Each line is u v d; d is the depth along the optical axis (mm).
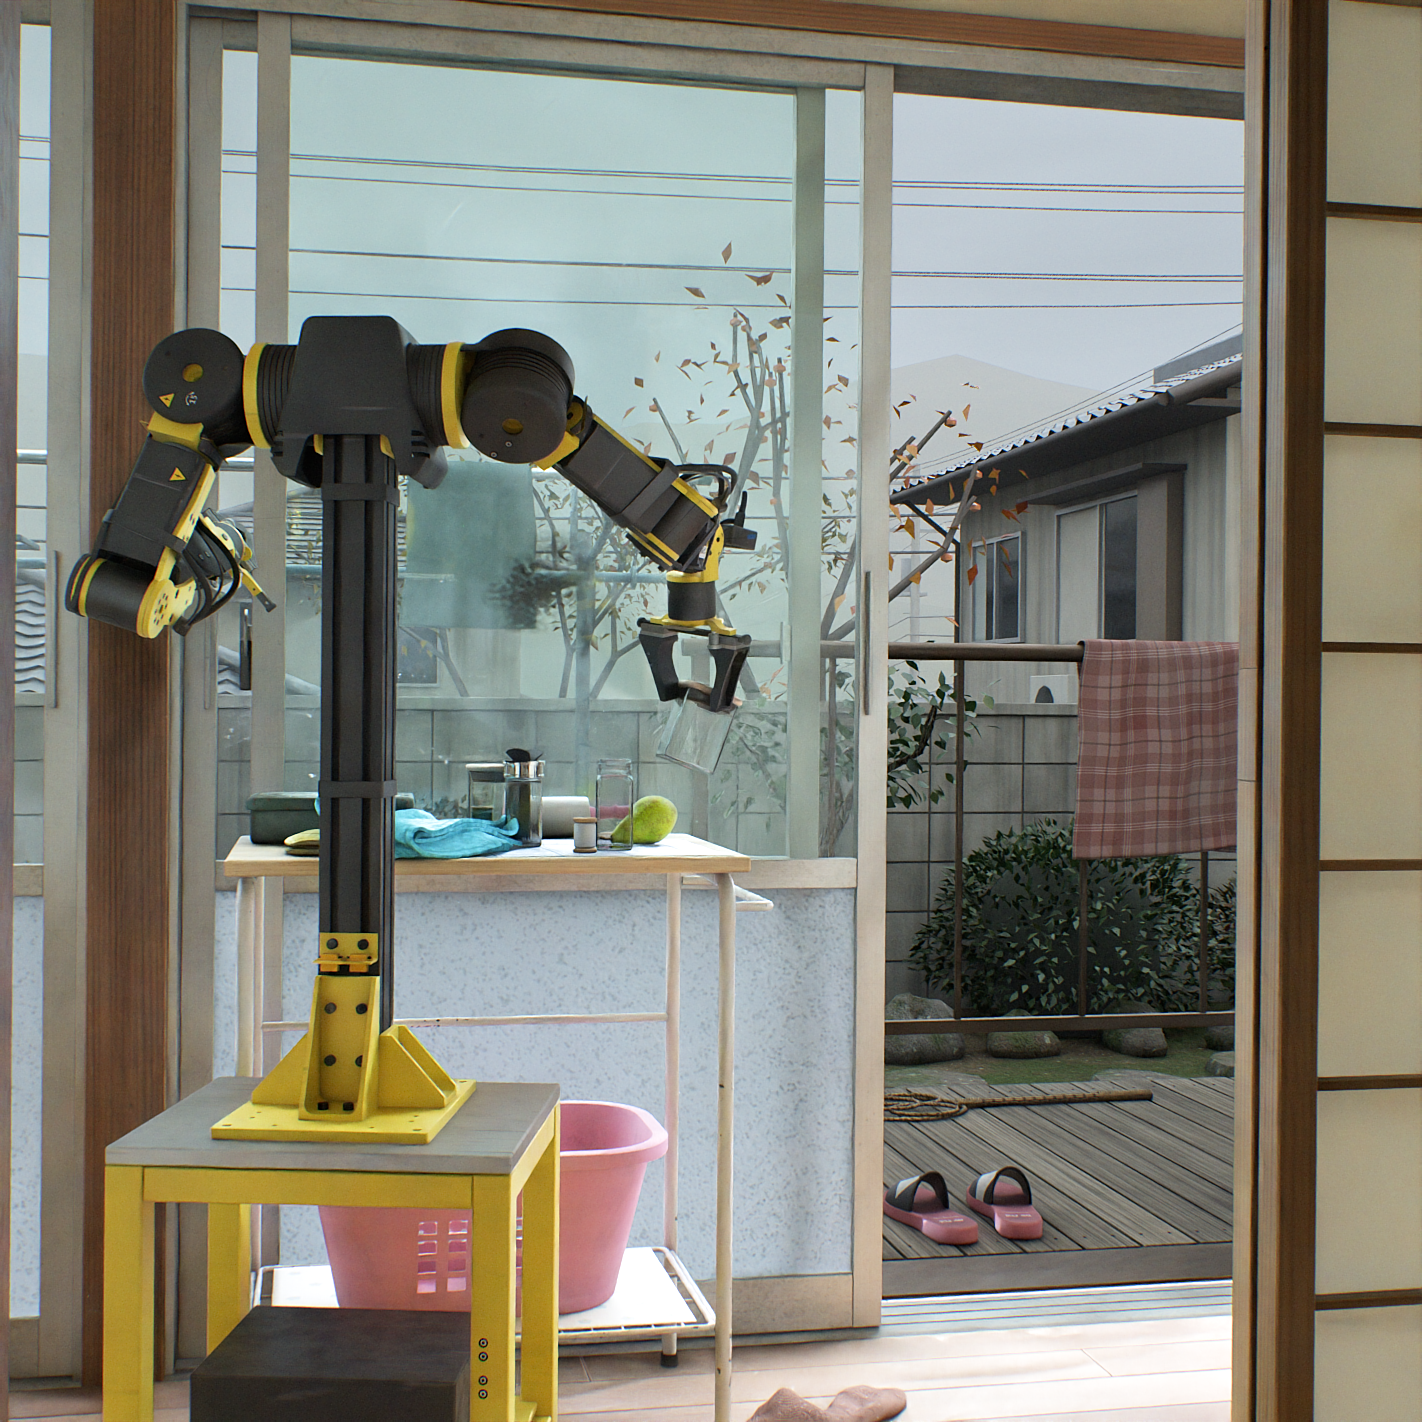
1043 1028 4185
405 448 1740
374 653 1767
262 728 2397
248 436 1819
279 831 2201
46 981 2344
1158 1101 4084
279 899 2402
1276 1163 1269
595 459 1812
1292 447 1267
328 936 1768
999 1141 3689
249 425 1766
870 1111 2566
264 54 2393
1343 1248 1308
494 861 2027
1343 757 1306
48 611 2342
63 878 2347
